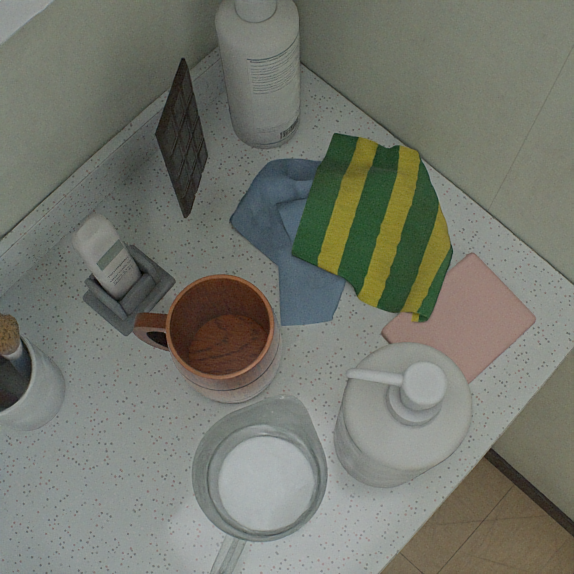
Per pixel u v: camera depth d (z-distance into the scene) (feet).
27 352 2.363
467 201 2.552
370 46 2.325
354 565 2.206
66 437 2.326
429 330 2.365
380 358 1.740
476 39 1.923
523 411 3.762
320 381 2.374
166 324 2.058
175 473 2.292
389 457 1.682
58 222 2.428
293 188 2.507
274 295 2.458
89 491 2.276
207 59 2.500
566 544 4.692
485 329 2.364
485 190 2.469
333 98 2.674
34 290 2.470
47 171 2.281
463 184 2.548
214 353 2.376
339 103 2.668
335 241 2.474
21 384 2.356
